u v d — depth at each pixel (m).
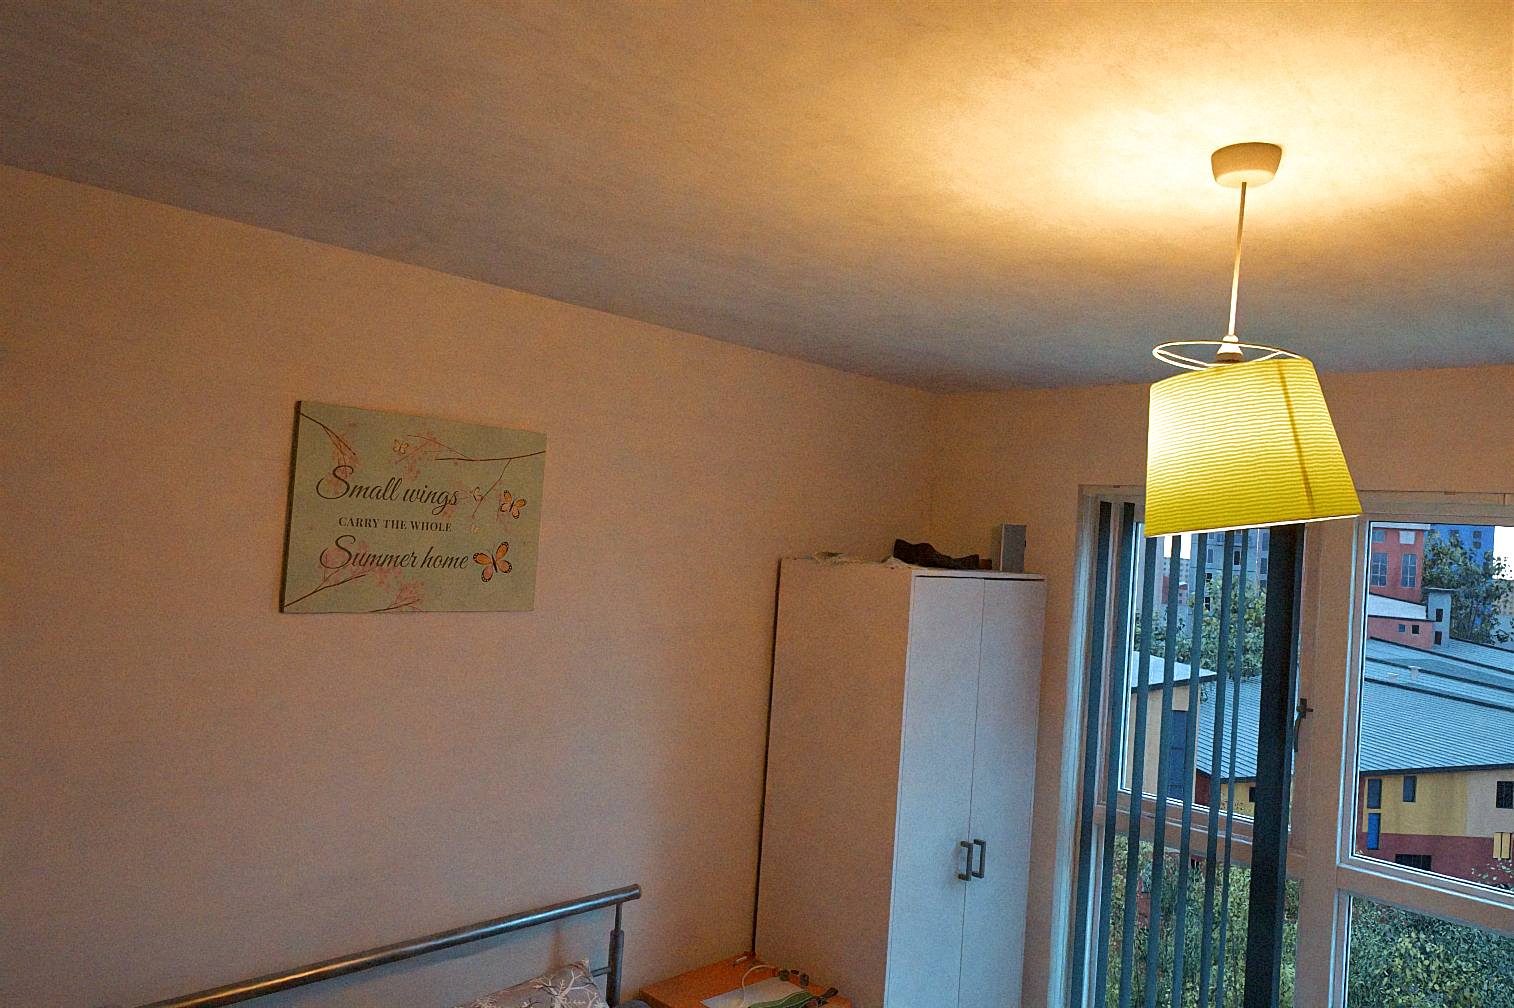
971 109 1.345
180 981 2.118
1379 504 3.006
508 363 2.616
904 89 1.299
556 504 2.730
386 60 1.319
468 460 2.523
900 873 2.949
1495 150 1.360
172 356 2.073
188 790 2.118
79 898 1.987
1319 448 1.310
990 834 3.282
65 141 1.718
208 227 2.113
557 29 1.203
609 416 2.844
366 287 2.350
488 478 2.564
